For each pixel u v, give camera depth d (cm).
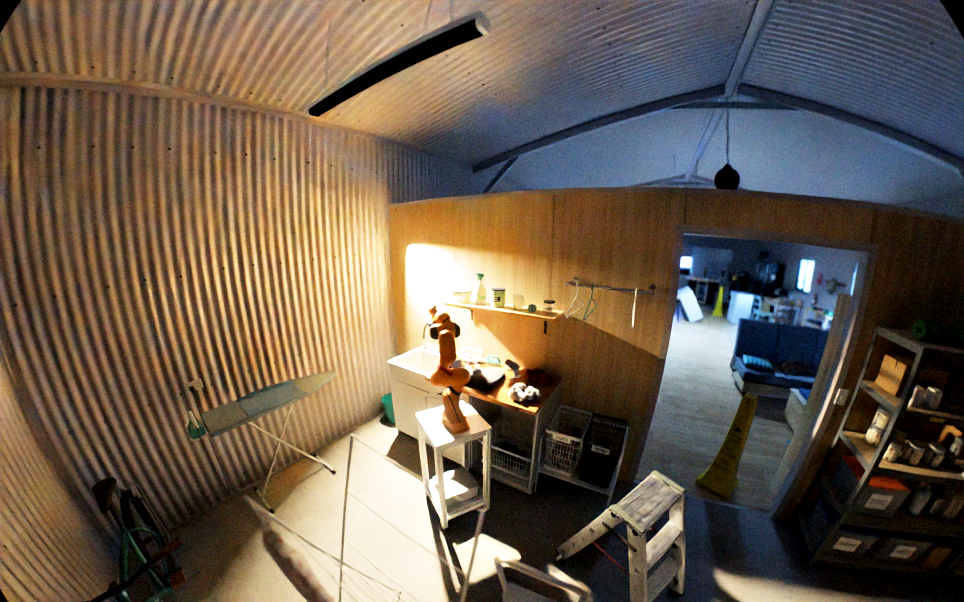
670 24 154.3
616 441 214.6
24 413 73.2
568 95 258.5
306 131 211.6
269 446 219.1
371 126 255.6
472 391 214.5
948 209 158.7
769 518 158.1
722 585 122.4
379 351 322.8
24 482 55.4
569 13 147.8
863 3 71.3
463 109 260.3
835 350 139.5
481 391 214.6
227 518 167.6
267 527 60.7
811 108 189.8
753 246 894.8
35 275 79.8
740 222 147.2
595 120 321.0
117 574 96.5
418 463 254.2
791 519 147.3
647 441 272.8
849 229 110.8
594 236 200.0
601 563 154.6
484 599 136.8
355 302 288.0
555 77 223.8
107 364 117.6
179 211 146.6
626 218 185.5
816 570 108.0
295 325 234.4
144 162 121.1
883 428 99.3
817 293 496.4
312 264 240.8
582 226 203.0
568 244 211.5
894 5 57.5
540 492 220.3
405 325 325.6
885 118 142.1
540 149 371.0
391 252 313.5
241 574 129.9
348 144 249.5
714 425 284.1
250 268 195.7
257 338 206.0
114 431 119.0
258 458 210.5
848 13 84.6
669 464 236.8
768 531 148.1
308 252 236.8
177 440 155.2
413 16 136.0
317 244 242.4
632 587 110.1
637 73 221.1
